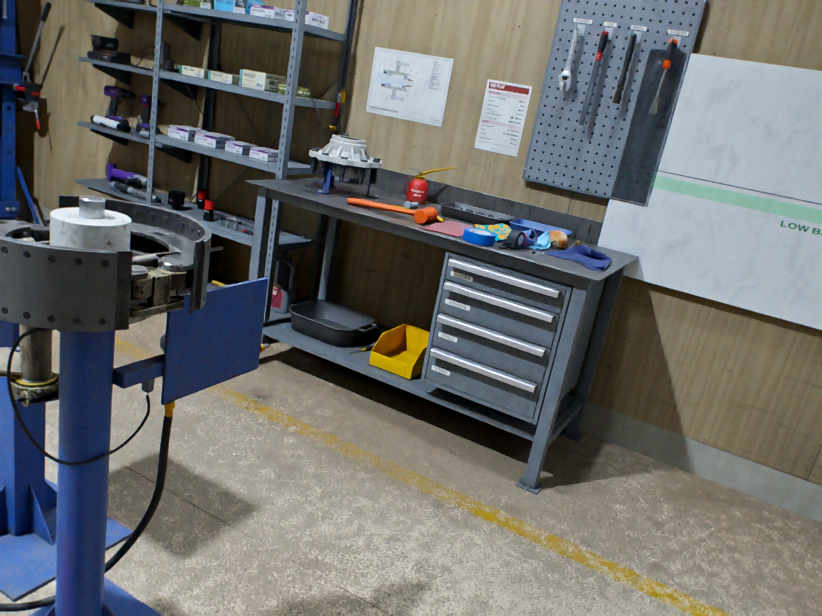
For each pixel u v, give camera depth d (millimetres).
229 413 2770
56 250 980
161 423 2603
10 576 1742
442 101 3170
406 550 2142
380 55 3275
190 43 3862
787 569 2412
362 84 3390
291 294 3647
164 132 4089
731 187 2660
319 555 2048
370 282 3593
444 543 2210
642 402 3030
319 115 3545
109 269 1014
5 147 4408
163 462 1387
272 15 3194
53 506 2016
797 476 2784
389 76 3274
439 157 3268
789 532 2656
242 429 2668
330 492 2369
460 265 2549
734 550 2469
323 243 3689
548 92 2925
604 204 2943
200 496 2218
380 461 2622
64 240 1110
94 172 4453
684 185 2740
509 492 2575
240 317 1472
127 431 2508
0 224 1176
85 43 4264
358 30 3343
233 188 3916
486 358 2609
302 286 3814
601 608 2044
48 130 4591
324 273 3601
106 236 1124
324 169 2955
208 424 2658
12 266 987
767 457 2825
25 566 1783
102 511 1326
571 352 2450
